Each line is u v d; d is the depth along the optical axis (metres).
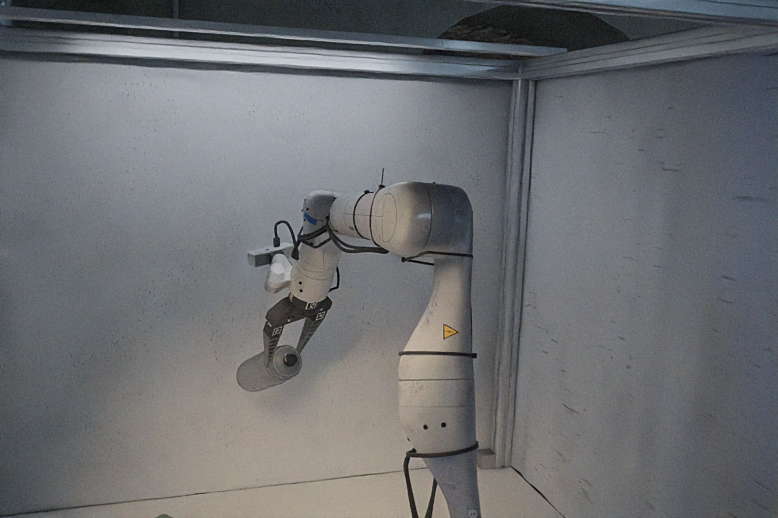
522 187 1.642
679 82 1.167
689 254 1.155
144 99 1.411
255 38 2.131
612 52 1.272
